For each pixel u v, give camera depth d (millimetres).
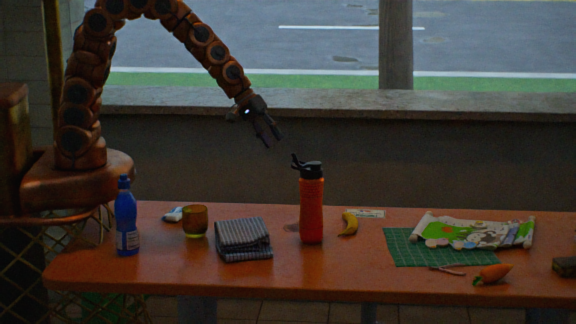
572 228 2774
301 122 3753
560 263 2438
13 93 2607
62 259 2553
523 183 3747
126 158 2795
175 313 3884
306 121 3749
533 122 3669
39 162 2739
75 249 2623
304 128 3759
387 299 2355
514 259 2545
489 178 3754
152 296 4045
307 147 3782
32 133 3764
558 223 2816
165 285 2398
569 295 2321
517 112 3583
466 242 2622
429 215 2814
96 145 2653
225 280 2414
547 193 3751
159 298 4026
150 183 3889
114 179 2669
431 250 2607
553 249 2615
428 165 3760
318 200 2617
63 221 2572
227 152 3818
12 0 3606
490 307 3922
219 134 3798
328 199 3841
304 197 2613
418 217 2869
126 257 2565
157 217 2875
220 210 2935
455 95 3863
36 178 2603
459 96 3845
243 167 3832
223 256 2571
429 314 3870
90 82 2597
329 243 2662
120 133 3834
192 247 2635
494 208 3790
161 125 3808
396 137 3737
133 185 3898
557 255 2572
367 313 3311
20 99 2634
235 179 3850
